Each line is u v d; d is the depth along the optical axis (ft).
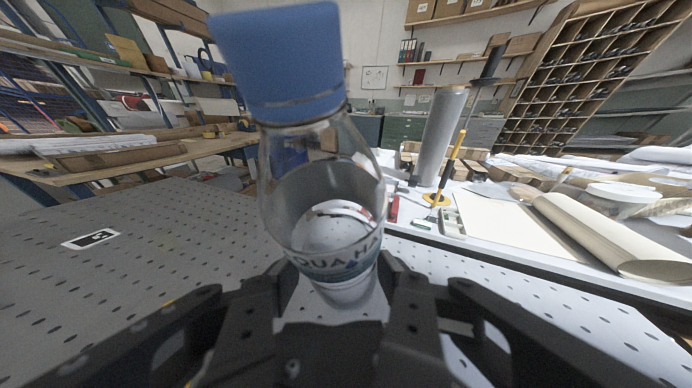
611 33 7.990
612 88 8.579
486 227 2.437
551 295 1.706
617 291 1.987
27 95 6.850
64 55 3.595
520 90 9.212
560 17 8.905
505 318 0.182
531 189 3.107
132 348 0.165
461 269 1.877
